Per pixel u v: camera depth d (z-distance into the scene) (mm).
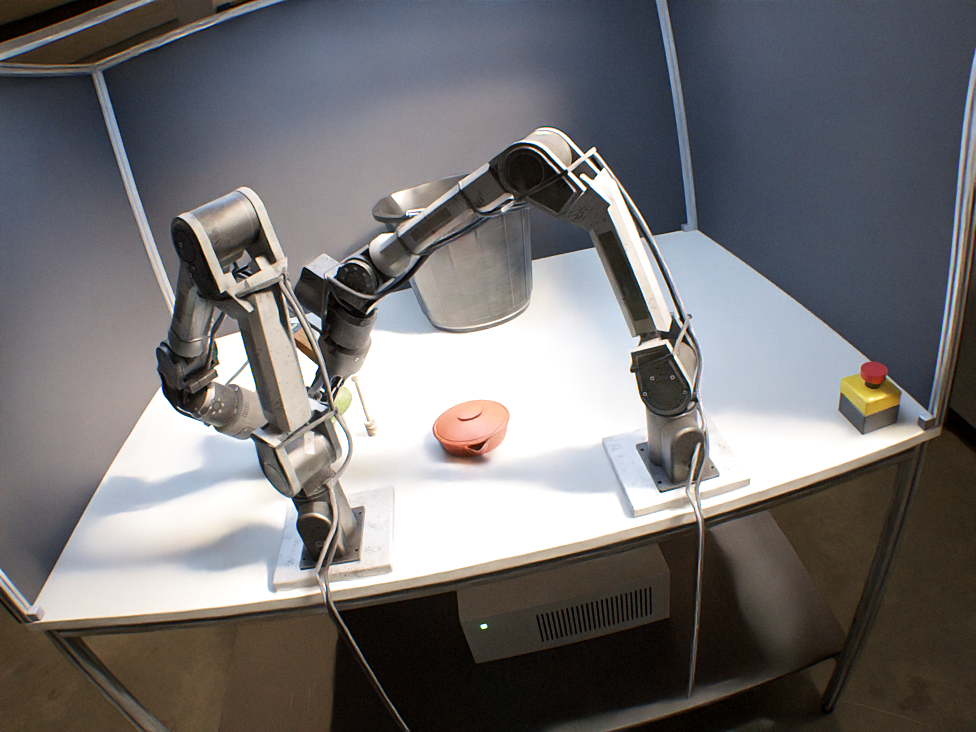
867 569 1405
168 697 1490
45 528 834
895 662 1144
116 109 1241
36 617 714
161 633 1725
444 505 812
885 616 1260
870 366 732
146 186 1347
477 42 1283
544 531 733
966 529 1387
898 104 633
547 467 838
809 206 955
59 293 1003
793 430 783
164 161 1325
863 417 723
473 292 1192
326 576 695
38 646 1710
